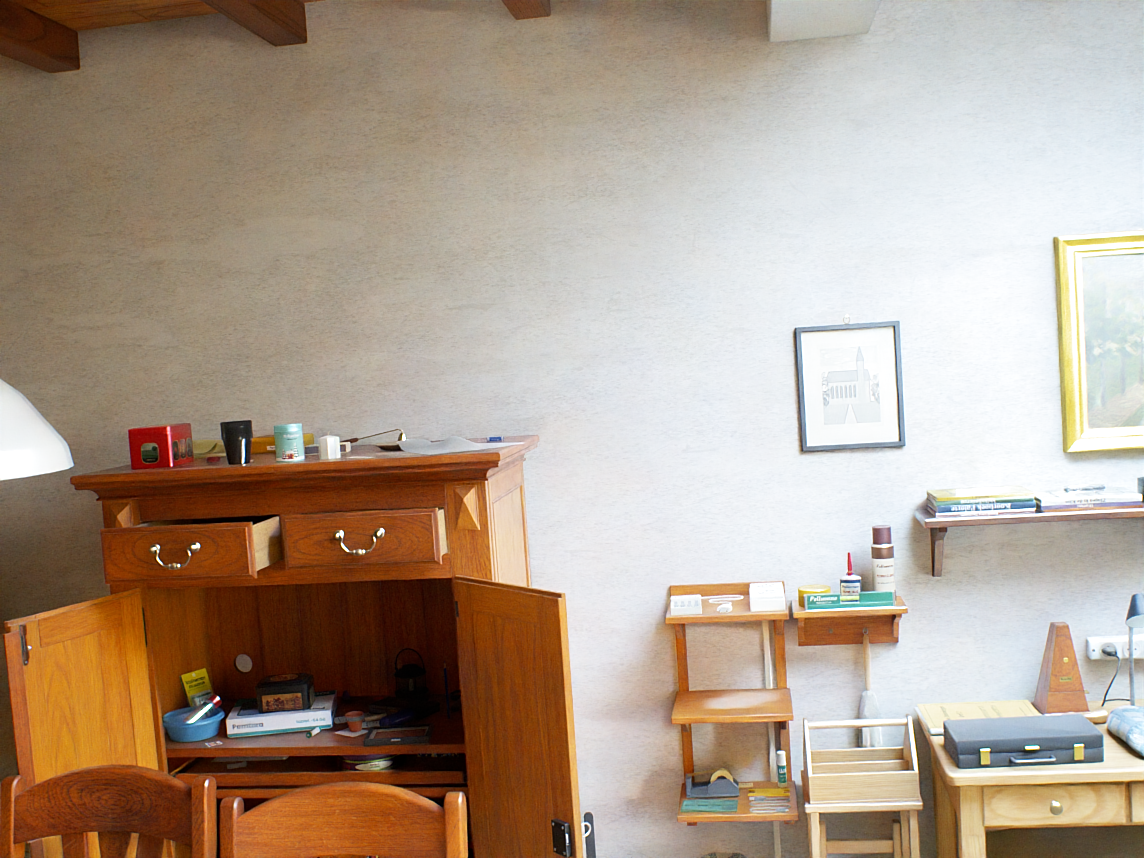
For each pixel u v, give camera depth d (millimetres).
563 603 2606
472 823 2934
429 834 2206
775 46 3271
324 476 2906
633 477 3406
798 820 3413
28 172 3582
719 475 3374
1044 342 3232
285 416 3529
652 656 3435
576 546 3442
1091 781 2756
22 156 3581
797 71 3268
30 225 3593
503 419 3444
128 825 2422
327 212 3469
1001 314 3242
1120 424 3199
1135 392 3188
